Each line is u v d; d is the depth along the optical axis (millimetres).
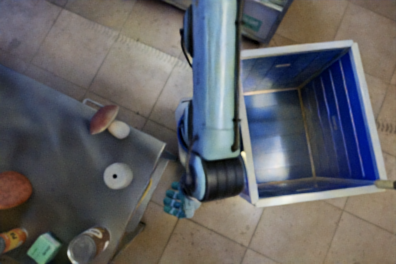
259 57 921
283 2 1196
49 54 1621
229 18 313
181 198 468
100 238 662
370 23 1646
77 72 1602
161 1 1674
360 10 1660
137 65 1607
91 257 620
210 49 320
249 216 1466
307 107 1306
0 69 806
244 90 1324
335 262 1426
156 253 1437
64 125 778
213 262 1429
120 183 679
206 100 334
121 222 734
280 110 1353
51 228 732
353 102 928
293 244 1442
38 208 740
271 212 1469
